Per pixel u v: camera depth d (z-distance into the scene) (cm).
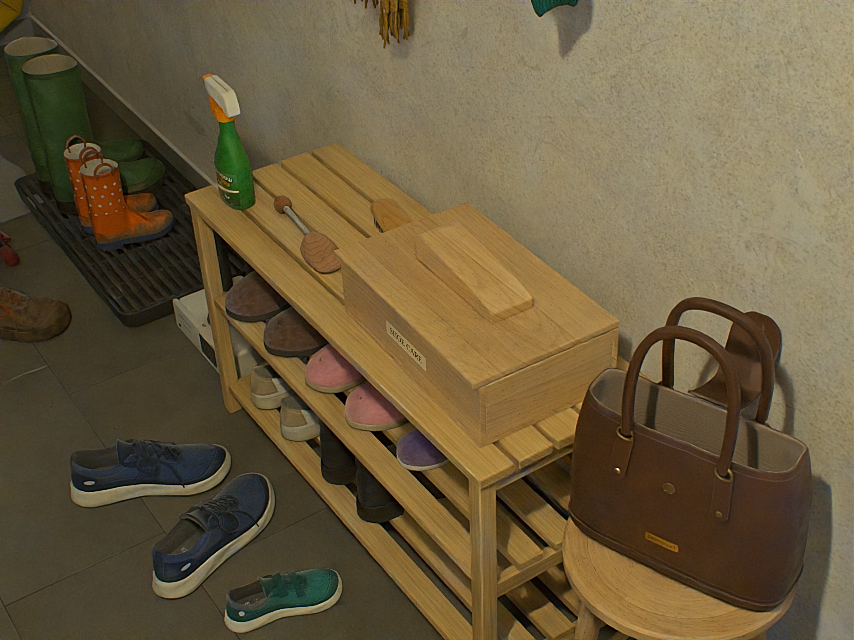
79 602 218.2
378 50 219.4
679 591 156.6
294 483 239.6
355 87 232.0
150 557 225.9
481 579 179.0
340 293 201.8
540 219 195.1
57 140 300.3
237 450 247.6
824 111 138.4
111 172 287.9
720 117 152.7
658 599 155.7
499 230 192.9
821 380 154.5
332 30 231.5
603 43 166.5
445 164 214.1
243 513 225.4
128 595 219.0
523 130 190.1
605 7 163.5
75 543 229.4
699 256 165.8
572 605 203.7
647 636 152.1
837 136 138.1
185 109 315.3
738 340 159.7
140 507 236.1
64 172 305.6
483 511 171.2
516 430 173.6
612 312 187.7
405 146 223.9
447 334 172.6
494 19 185.9
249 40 265.5
